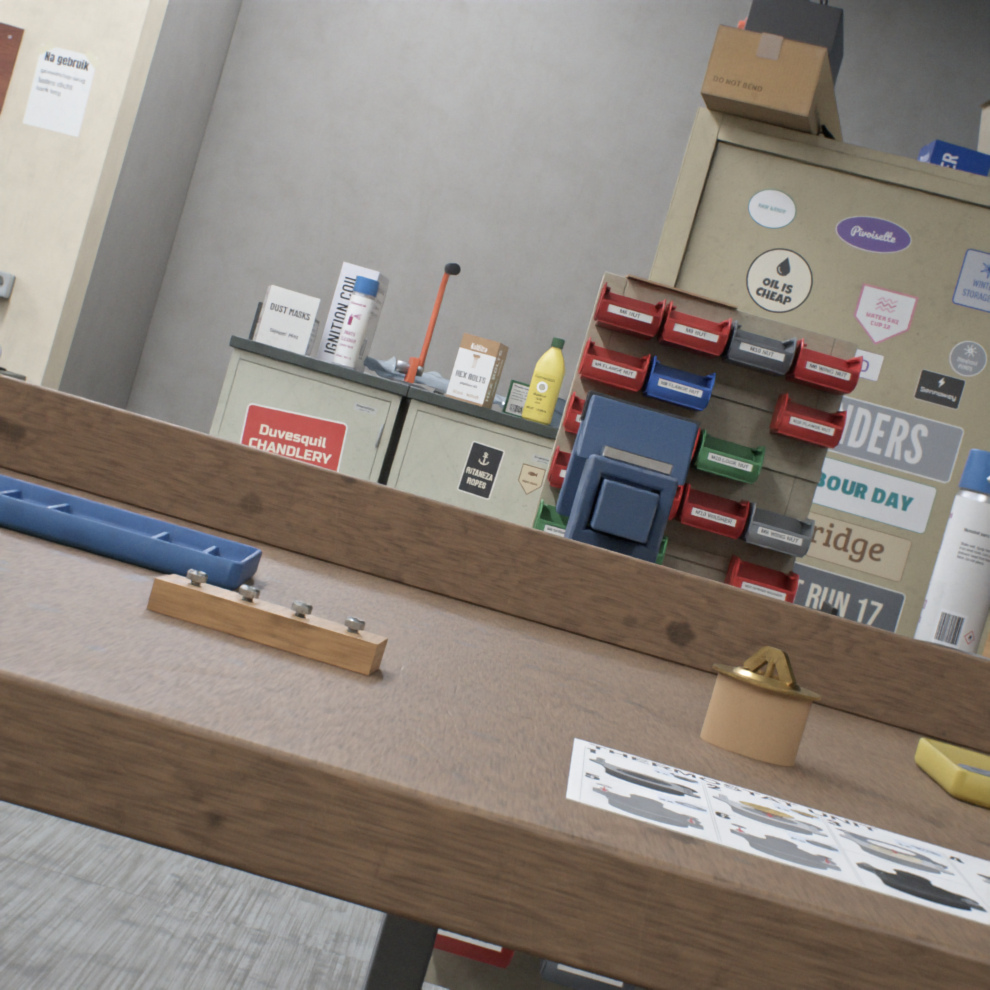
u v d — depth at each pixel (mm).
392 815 599
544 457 4975
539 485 4976
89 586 847
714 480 3232
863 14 6073
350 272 5142
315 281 6112
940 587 1978
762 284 4300
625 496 1911
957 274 4210
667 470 1960
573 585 1300
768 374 3212
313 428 4983
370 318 5215
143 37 5008
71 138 4976
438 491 4981
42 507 967
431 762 656
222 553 1076
